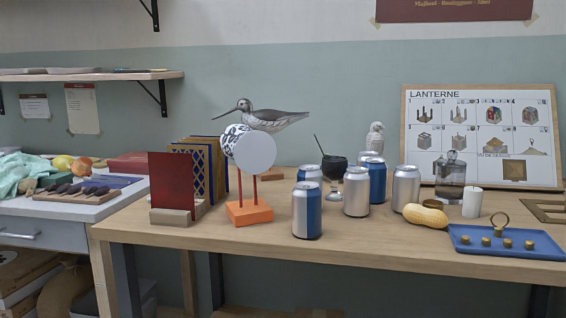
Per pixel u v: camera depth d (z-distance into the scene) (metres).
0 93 1.658
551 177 1.092
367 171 0.930
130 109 1.534
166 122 1.510
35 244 1.110
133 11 1.434
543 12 1.137
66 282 1.395
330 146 1.381
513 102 1.168
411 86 1.249
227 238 0.849
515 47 1.175
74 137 1.628
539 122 1.137
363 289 1.480
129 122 1.548
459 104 1.201
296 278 1.536
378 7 1.235
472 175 1.139
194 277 1.611
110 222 0.947
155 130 1.529
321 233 0.865
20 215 1.064
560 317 1.266
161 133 1.526
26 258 1.506
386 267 0.772
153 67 1.468
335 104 1.342
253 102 1.408
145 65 1.474
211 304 1.664
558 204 0.998
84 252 1.074
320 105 1.354
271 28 1.332
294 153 1.418
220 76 1.414
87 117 1.586
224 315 1.214
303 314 1.391
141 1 1.327
